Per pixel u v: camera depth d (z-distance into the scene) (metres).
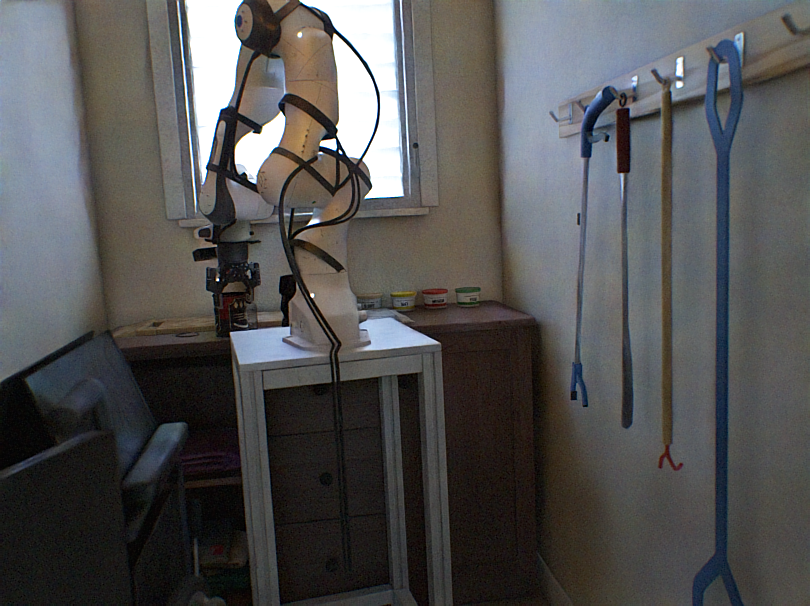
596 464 1.631
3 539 0.715
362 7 2.147
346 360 1.376
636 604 1.473
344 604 1.815
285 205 1.461
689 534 1.242
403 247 2.238
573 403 1.748
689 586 1.254
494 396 1.926
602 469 1.599
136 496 0.949
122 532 0.872
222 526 2.137
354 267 2.224
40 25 1.728
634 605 1.483
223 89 2.190
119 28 2.045
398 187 2.229
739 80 0.944
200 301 2.171
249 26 1.437
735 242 1.053
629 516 1.477
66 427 0.717
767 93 0.959
